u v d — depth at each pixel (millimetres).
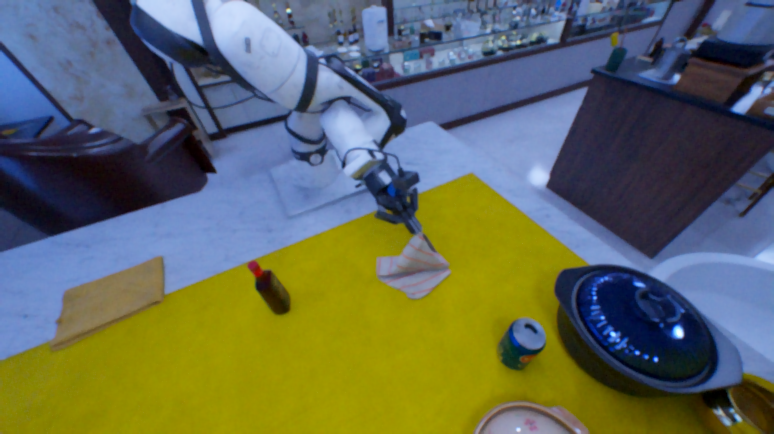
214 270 749
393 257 756
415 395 528
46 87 2215
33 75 2145
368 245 791
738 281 1360
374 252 773
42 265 780
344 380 550
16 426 514
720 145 1308
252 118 3109
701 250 1803
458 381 542
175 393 544
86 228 879
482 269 722
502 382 538
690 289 1464
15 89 2352
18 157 1090
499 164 2549
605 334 473
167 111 2675
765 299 1352
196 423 508
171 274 744
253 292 696
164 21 407
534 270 714
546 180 2363
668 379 435
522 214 858
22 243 1693
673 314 457
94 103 2402
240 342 609
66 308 678
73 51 2164
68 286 728
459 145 1154
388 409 514
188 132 1714
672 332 456
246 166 2662
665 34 3898
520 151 2689
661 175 1558
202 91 2721
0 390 558
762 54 1151
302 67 482
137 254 797
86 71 2262
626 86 1554
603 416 496
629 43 3599
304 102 517
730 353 459
